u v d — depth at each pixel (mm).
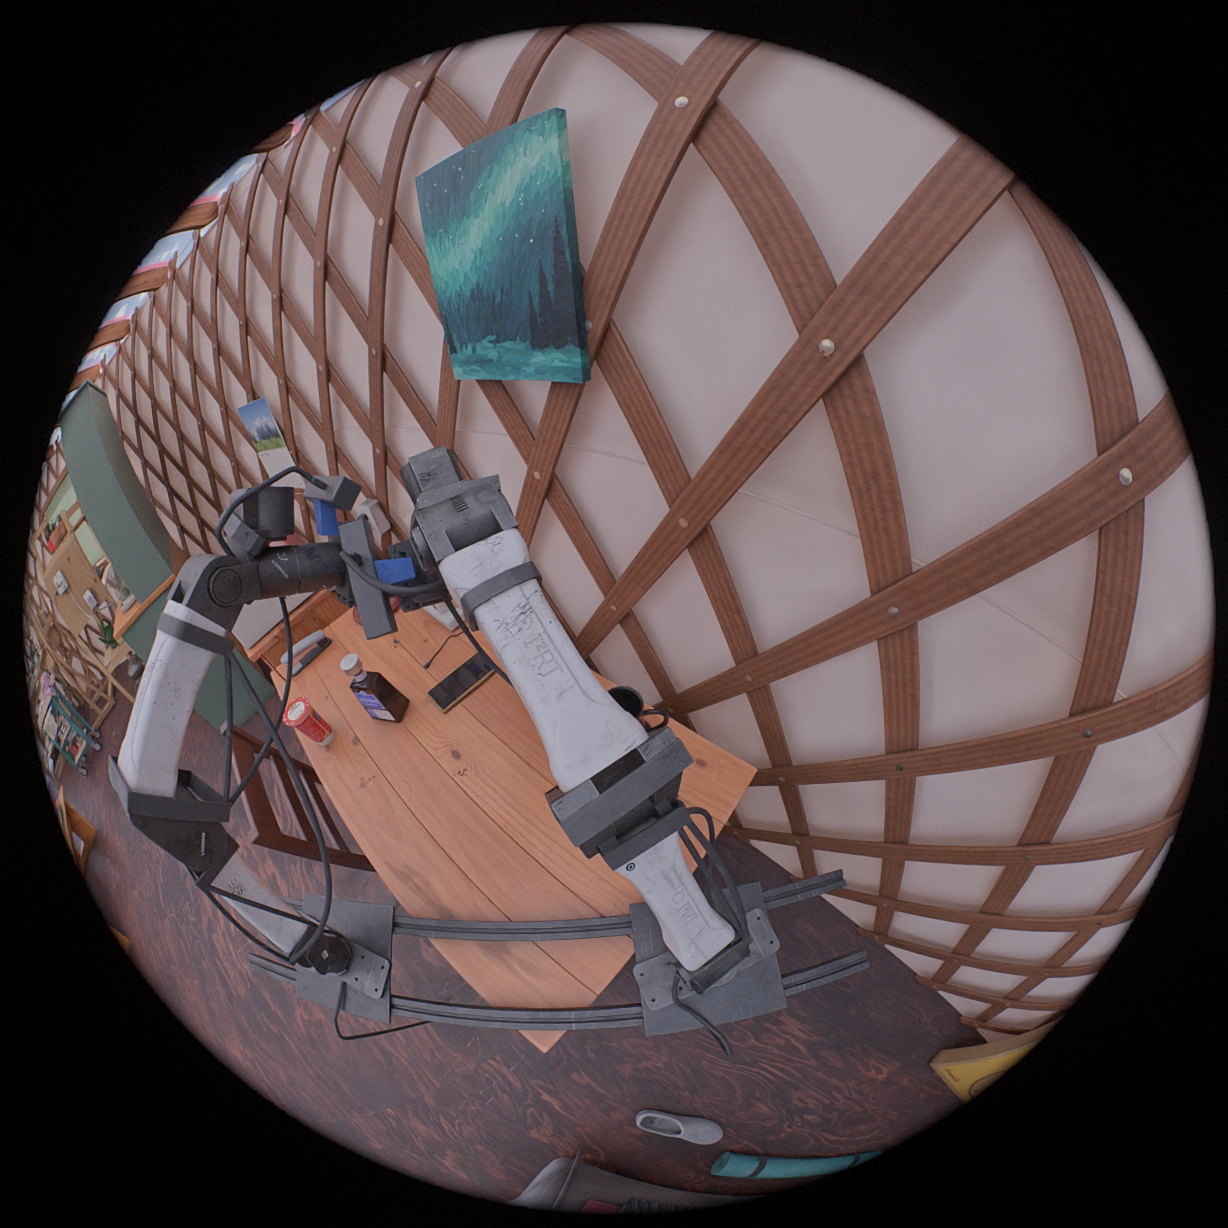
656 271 368
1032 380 197
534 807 635
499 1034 803
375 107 228
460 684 811
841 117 131
